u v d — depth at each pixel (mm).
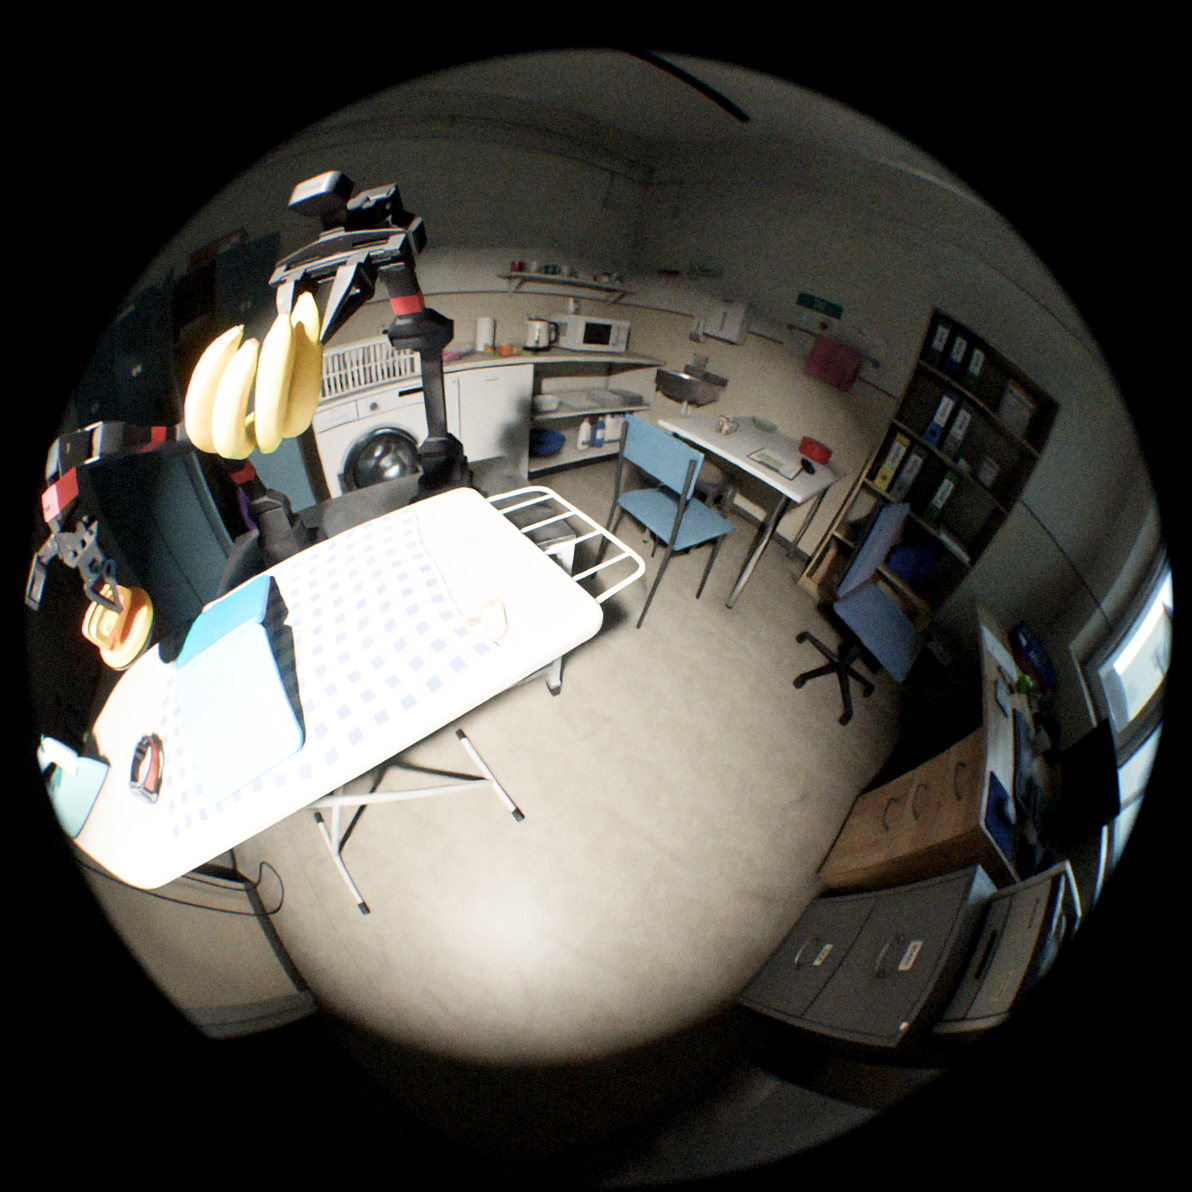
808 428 1734
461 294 1441
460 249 1179
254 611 278
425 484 696
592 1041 501
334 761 249
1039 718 549
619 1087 356
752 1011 530
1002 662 766
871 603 1243
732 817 1064
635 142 790
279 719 241
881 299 902
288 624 331
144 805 111
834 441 1646
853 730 1349
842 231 739
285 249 498
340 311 169
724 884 900
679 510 1136
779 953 687
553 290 1764
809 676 1427
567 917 798
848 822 1002
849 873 758
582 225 1402
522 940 728
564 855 931
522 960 682
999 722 564
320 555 413
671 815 1057
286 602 350
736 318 1545
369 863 779
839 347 1241
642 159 968
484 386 1573
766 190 801
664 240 1536
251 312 513
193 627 266
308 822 795
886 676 1609
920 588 1440
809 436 1756
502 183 880
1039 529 753
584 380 2540
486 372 1518
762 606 1813
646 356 2262
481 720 1191
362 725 278
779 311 1410
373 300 1132
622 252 1735
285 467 1143
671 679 1425
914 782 787
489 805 1000
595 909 825
